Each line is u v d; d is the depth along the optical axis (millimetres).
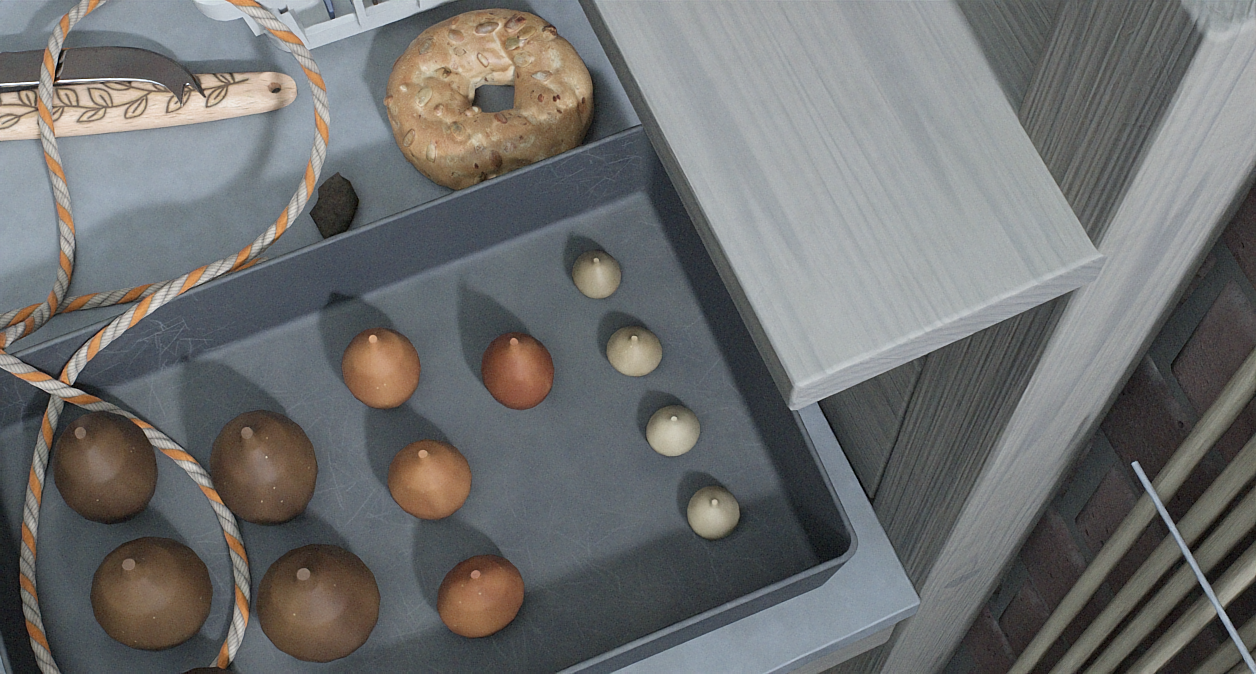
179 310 787
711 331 825
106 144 863
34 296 834
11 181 855
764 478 803
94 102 855
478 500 798
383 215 850
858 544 795
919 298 489
